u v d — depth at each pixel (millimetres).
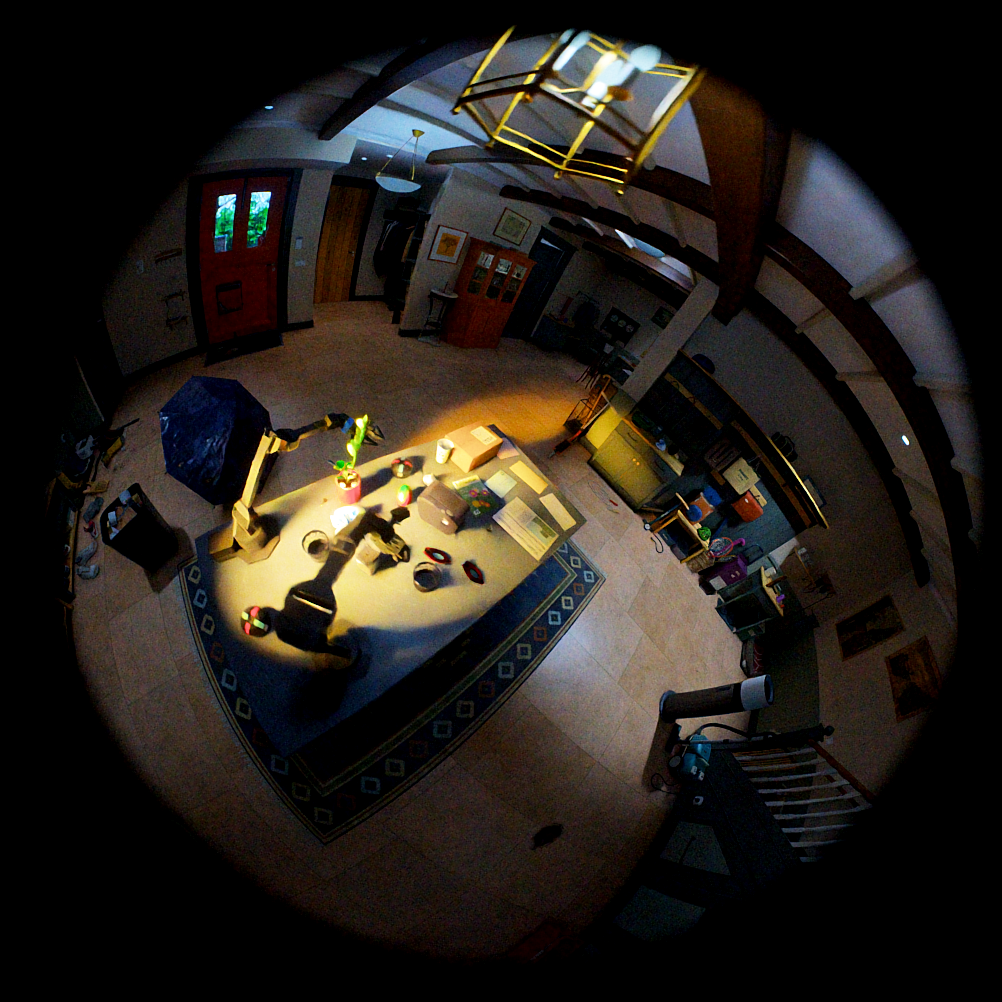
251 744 578
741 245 652
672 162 521
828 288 445
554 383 4573
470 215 2358
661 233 1557
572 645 1788
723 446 2268
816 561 1897
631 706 1617
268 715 406
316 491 900
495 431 1606
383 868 420
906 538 787
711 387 2257
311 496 879
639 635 2070
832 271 376
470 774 1010
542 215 2873
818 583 1869
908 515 743
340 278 3278
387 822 649
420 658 741
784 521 2121
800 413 1666
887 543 1100
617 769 1248
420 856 554
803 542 1996
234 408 1097
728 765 1068
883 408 671
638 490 2979
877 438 928
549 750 1244
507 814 888
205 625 777
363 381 2541
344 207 2141
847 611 1572
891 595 978
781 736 783
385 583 838
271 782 502
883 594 1110
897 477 815
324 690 514
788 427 1816
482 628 1615
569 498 2761
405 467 1096
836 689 1075
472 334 3920
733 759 1085
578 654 1759
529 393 3873
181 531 915
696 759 1218
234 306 1692
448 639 818
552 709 1435
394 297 4024
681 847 633
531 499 1383
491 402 3268
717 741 1181
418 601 854
